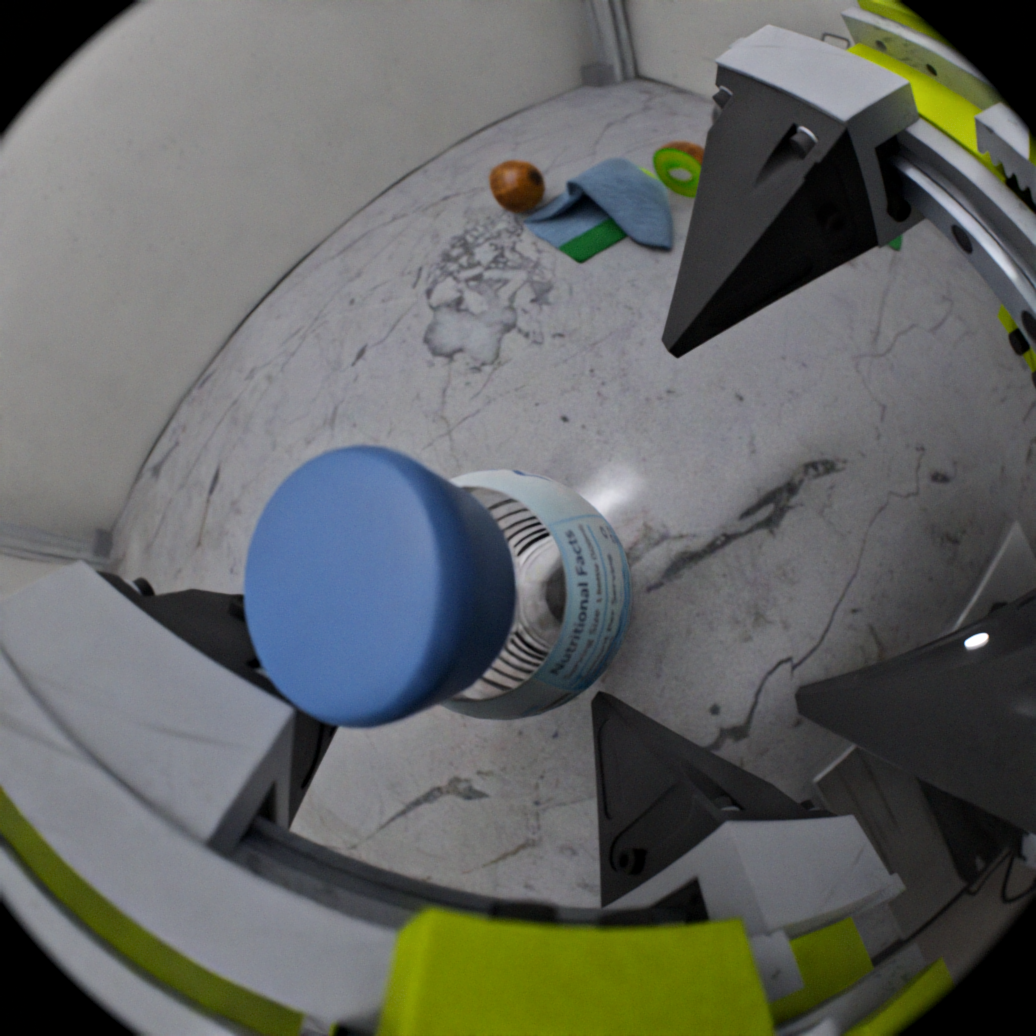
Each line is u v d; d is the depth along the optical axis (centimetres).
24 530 30.9
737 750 18.7
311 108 24.9
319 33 16.4
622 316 26.2
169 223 25.7
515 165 26.2
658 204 24.9
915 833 11.4
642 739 7.7
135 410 39.7
